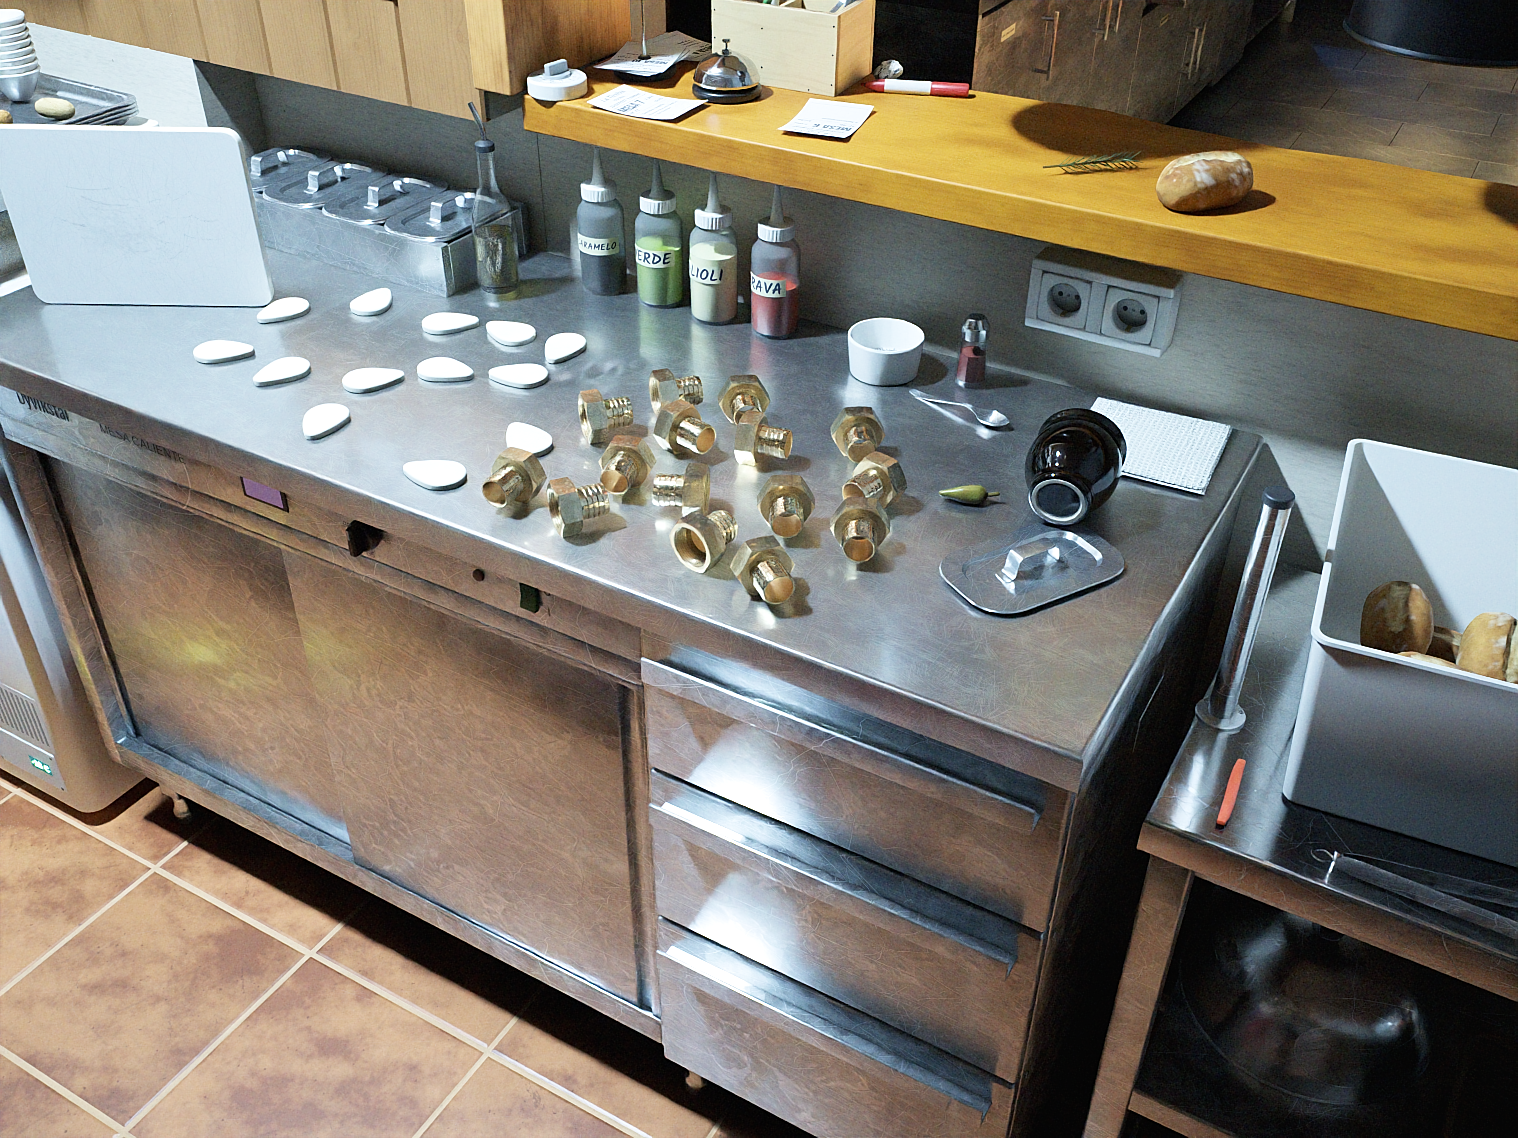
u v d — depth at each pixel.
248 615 1.791
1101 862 1.468
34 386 1.644
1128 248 1.405
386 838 1.865
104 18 2.004
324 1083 1.887
